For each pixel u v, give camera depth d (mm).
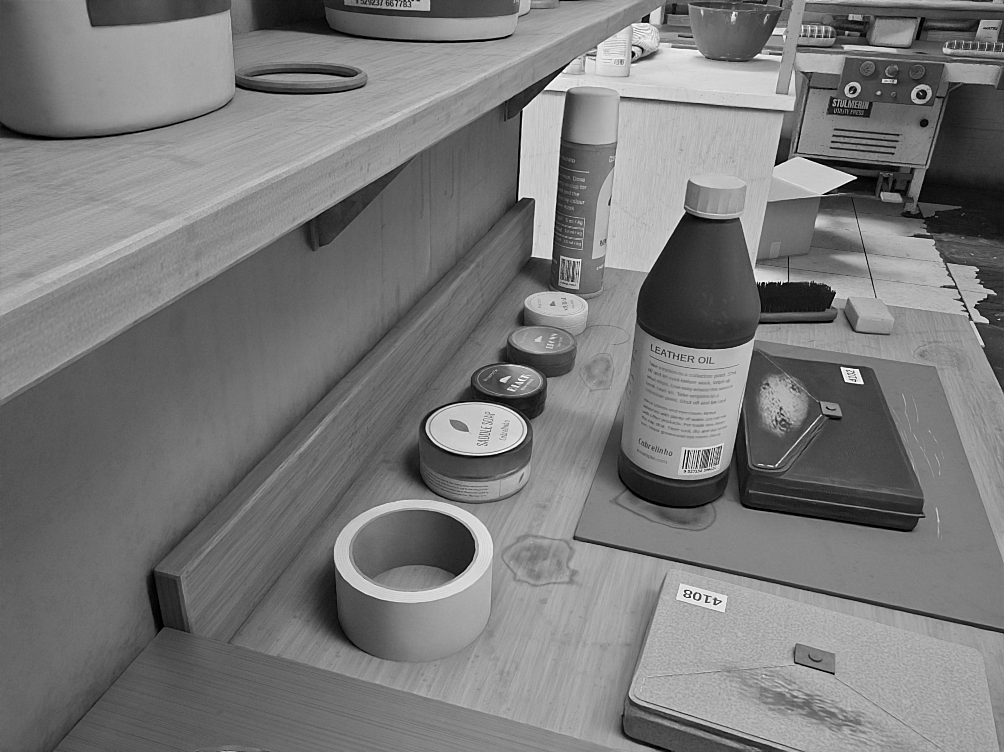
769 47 3860
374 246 701
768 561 610
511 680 511
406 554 592
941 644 513
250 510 526
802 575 598
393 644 514
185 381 479
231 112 285
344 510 650
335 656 522
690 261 584
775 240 3682
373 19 456
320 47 429
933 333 980
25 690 399
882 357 920
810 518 656
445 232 868
